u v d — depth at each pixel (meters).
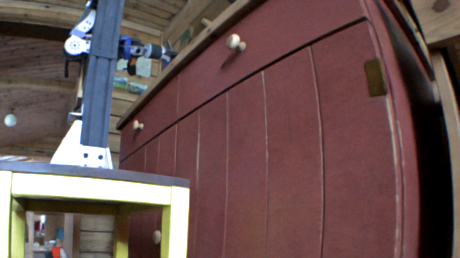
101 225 1.805
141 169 0.854
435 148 0.337
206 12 1.020
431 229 0.305
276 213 0.374
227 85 0.459
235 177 0.455
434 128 0.346
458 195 0.185
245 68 0.410
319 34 0.265
